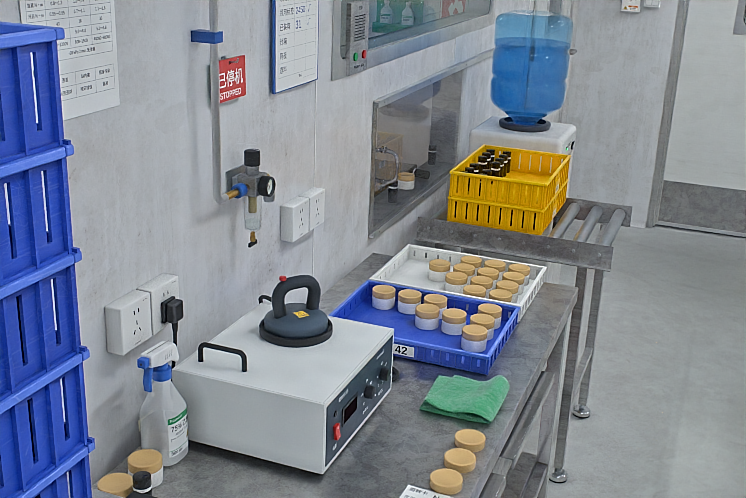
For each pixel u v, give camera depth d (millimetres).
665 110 5275
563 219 2968
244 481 1614
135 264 1639
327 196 2399
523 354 2128
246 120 1932
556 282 3568
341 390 1642
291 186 2186
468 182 2906
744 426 3354
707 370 3765
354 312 2296
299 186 2227
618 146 5435
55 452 696
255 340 1797
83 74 1426
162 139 1656
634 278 4709
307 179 2264
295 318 1792
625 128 5389
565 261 2766
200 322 1886
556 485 2957
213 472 1636
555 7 4965
